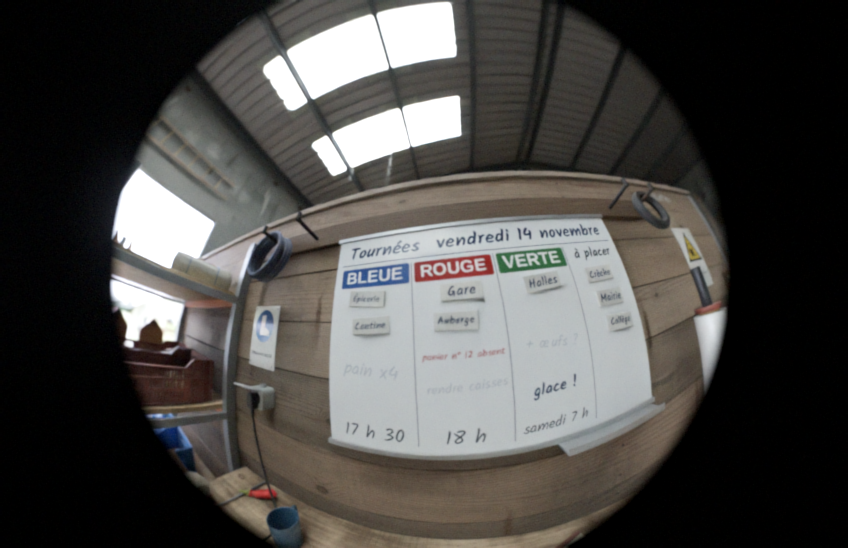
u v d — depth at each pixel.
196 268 0.395
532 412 0.243
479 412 0.265
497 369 0.291
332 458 0.291
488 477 0.230
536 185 0.493
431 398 0.292
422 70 1.963
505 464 0.238
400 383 0.312
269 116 1.853
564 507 0.143
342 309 0.395
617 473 0.136
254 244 0.596
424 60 1.769
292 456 0.295
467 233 0.411
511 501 0.189
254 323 0.484
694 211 0.293
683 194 0.337
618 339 0.246
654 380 0.201
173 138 0.739
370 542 0.144
